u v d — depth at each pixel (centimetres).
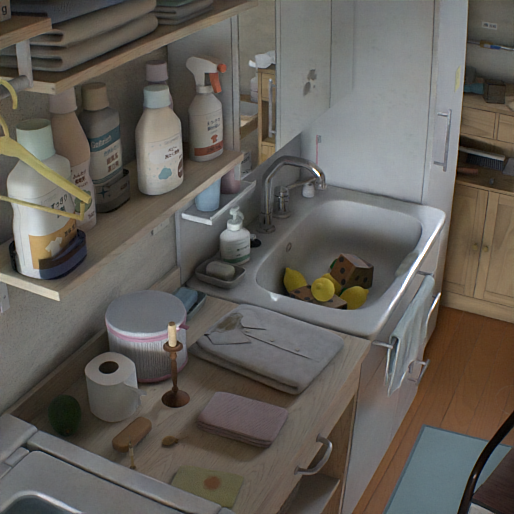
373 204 241.7
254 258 215.7
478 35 311.8
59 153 137.0
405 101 230.6
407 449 256.3
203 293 197.0
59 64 113.5
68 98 134.5
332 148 251.0
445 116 229.7
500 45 303.8
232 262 211.3
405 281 201.3
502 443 253.2
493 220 303.2
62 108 134.8
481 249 311.3
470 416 267.8
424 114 229.0
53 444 132.8
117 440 149.3
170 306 174.8
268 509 145.7
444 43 223.8
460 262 319.6
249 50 172.1
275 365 168.0
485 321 319.6
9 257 138.9
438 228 226.4
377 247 243.0
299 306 193.9
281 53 187.0
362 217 244.1
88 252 139.3
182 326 167.3
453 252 319.6
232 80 172.2
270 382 166.2
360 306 217.3
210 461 147.9
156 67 161.3
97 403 158.5
